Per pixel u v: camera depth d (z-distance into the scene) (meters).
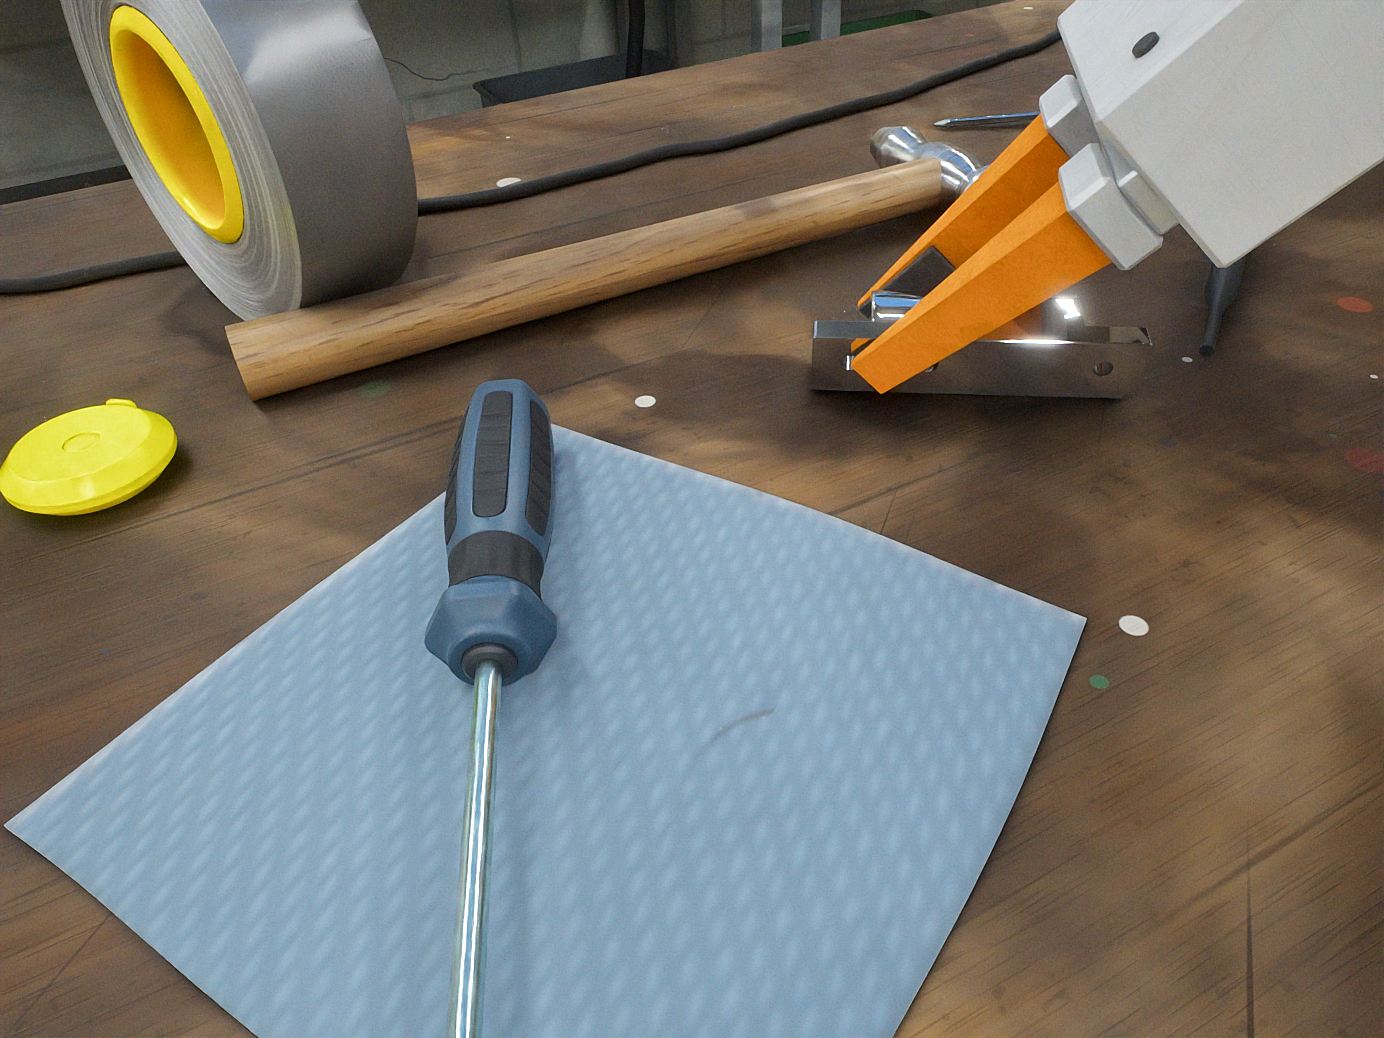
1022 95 0.552
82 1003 0.187
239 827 0.214
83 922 0.200
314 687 0.243
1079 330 0.301
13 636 0.262
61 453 0.301
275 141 0.296
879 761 0.220
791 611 0.256
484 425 0.277
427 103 2.090
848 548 0.273
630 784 0.219
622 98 0.576
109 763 0.228
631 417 0.328
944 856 0.202
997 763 0.218
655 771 0.221
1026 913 0.193
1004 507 0.286
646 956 0.189
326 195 0.314
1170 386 0.329
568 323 0.378
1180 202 0.236
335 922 0.196
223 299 0.394
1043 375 0.308
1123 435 0.310
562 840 0.209
